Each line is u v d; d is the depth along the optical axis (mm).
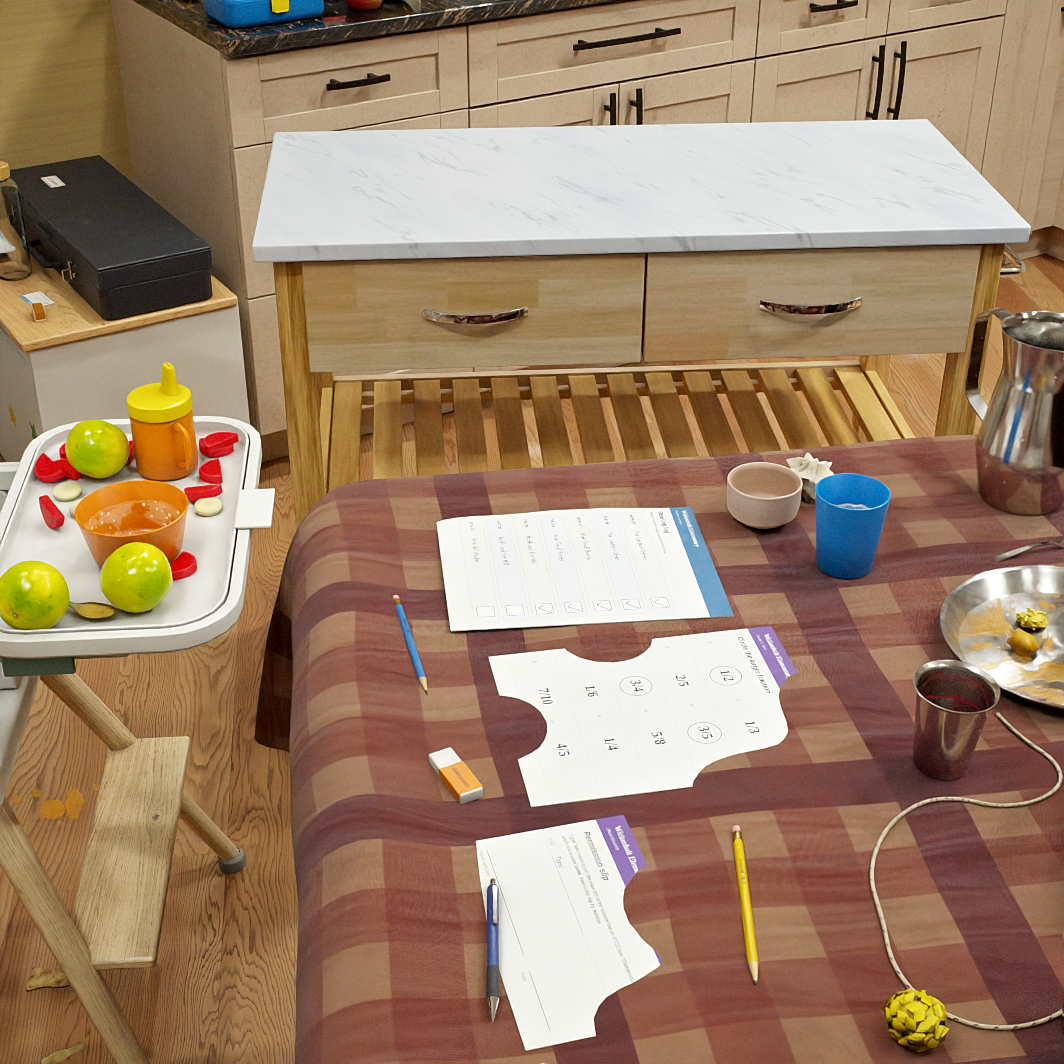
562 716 1437
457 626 1550
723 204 2209
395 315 2144
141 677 2741
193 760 2552
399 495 1738
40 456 1825
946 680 1372
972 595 1589
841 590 1617
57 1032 2081
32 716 2647
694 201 2219
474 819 1320
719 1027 1131
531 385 2682
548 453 2478
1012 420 1696
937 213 2182
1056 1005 1154
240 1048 2060
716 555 1673
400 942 1186
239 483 1813
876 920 1225
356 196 2230
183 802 2215
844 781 1360
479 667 1501
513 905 1235
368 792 1324
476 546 1675
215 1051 2056
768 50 3500
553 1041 1122
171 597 1615
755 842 1298
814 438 2524
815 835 1305
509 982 1168
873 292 2182
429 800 1333
